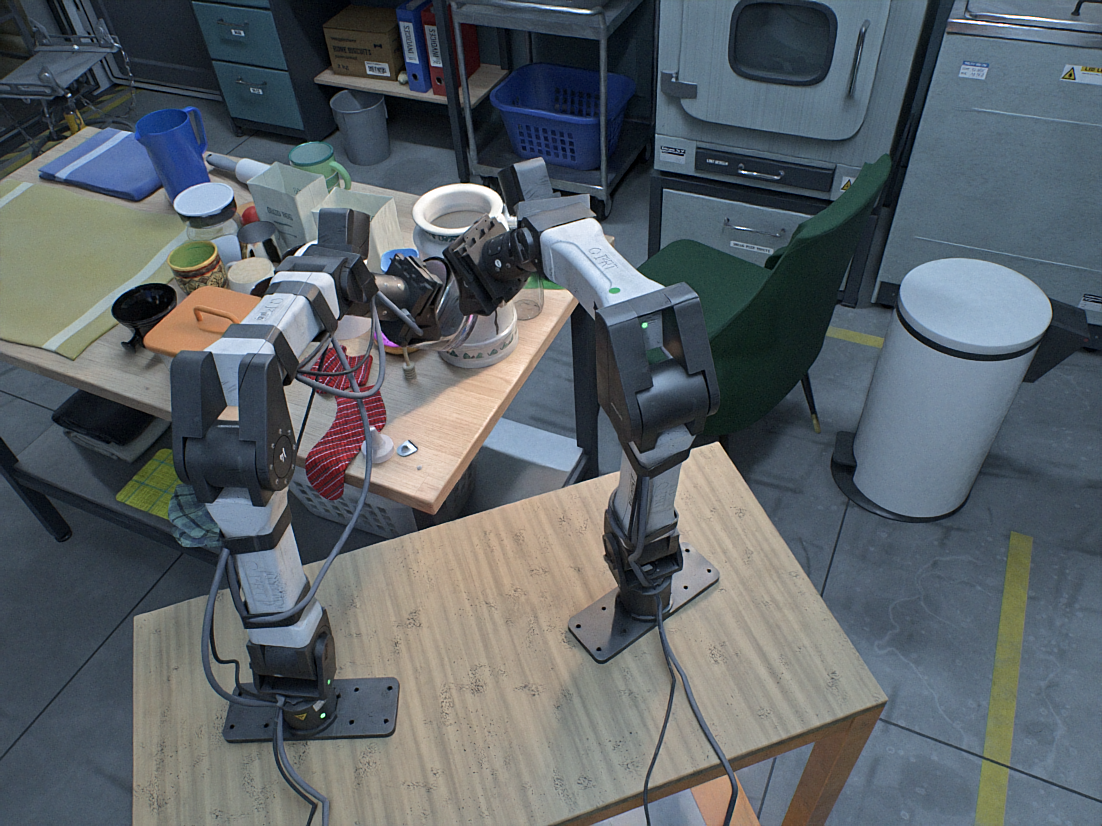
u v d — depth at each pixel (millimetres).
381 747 968
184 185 1763
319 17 3499
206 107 4079
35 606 2170
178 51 3976
